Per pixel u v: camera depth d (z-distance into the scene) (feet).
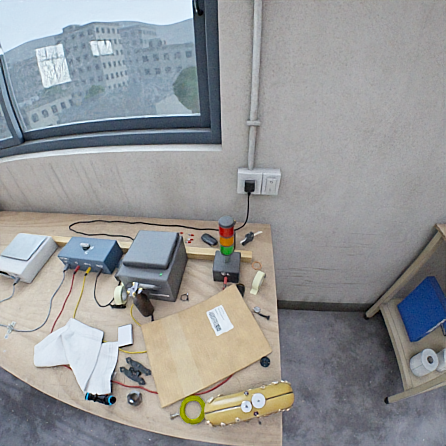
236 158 2.282
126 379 1.468
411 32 1.162
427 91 1.488
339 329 4.134
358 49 1.426
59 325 1.769
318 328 4.187
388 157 2.030
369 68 1.510
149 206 2.902
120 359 1.581
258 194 2.574
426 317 2.822
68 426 2.744
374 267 3.285
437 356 2.517
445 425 2.286
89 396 1.200
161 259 1.792
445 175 2.016
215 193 2.635
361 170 2.184
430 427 2.321
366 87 1.625
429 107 1.584
